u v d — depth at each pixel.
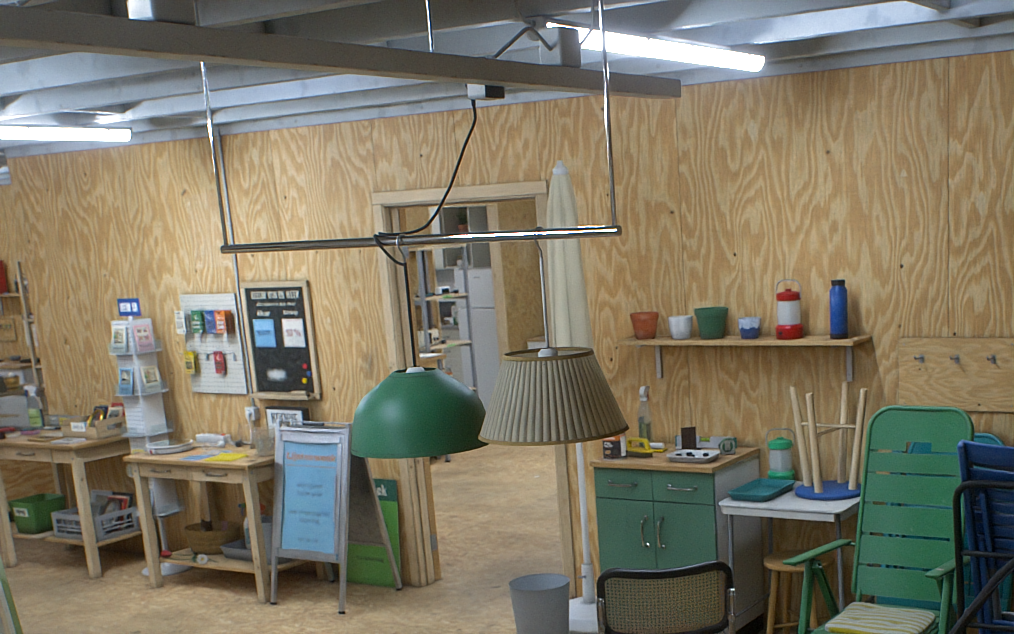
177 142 7.313
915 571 5.019
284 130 6.914
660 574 4.236
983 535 4.525
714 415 6.057
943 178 5.288
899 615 4.783
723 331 5.809
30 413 8.216
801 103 5.504
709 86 5.687
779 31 4.605
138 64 4.539
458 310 12.897
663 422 6.199
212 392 7.614
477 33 4.526
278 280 7.186
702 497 5.642
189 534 7.525
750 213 5.733
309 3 3.385
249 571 7.135
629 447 5.932
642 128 5.892
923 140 5.292
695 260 5.917
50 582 7.743
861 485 5.128
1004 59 5.067
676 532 5.748
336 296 7.009
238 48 2.092
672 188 5.889
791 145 5.569
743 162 5.693
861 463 5.755
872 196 5.449
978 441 5.448
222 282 7.398
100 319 7.974
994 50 5.071
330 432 6.877
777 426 5.912
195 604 7.112
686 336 5.877
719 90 5.669
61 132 6.344
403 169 6.595
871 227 5.482
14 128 6.131
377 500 6.940
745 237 5.771
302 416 7.191
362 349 7.007
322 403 7.241
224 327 7.341
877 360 5.607
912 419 5.070
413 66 2.454
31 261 8.161
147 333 7.524
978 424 5.456
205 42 2.036
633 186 5.983
